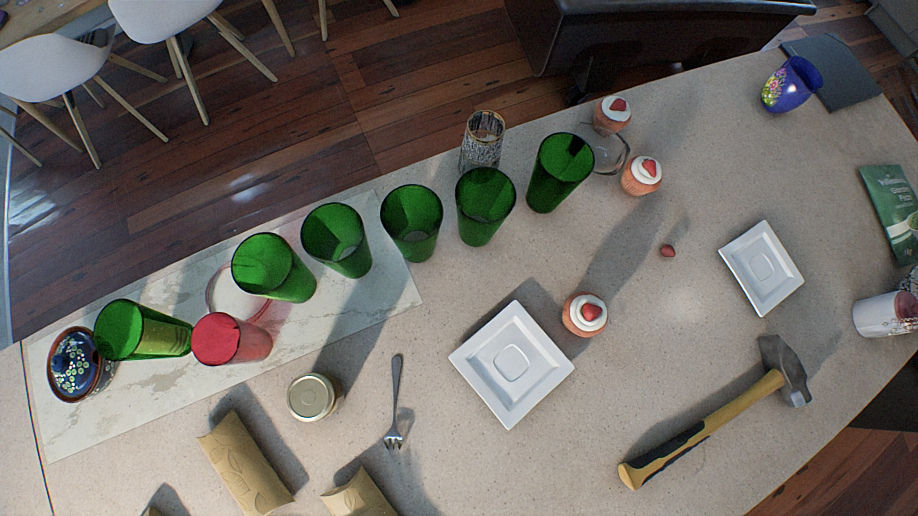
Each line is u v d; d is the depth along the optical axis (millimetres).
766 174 732
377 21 1950
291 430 562
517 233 667
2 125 1718
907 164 781
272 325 604
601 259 661
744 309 646
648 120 751
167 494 521
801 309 651
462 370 583
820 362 624
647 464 540
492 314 626
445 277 640
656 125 749
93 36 1317
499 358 599
